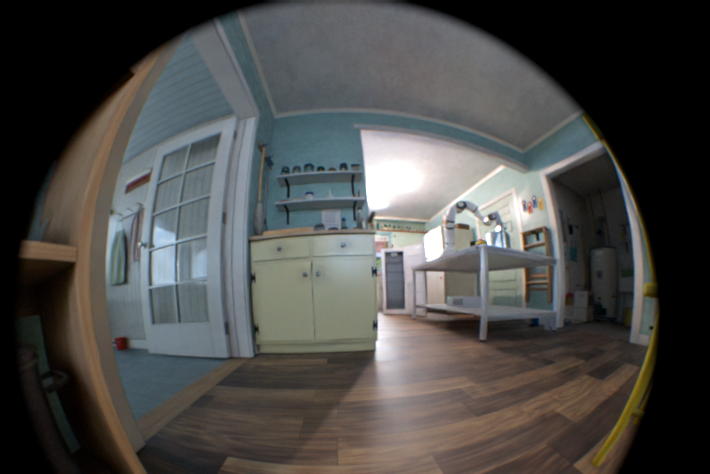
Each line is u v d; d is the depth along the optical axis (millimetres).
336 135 1465
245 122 1021
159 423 453
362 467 376
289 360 1198
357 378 902
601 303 1372
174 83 557
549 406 407
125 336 1364
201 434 454
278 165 1510
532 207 1598
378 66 834
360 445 455
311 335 1288
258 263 1241
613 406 231
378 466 374
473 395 618
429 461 363
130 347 1362
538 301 1779
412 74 865
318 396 742
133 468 142
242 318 1220
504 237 1295
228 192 1108
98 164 94
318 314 1271
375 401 683
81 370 120
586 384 414
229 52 408
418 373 901
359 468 373
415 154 2128
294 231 1209
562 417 331
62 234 97
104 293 282
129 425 307
